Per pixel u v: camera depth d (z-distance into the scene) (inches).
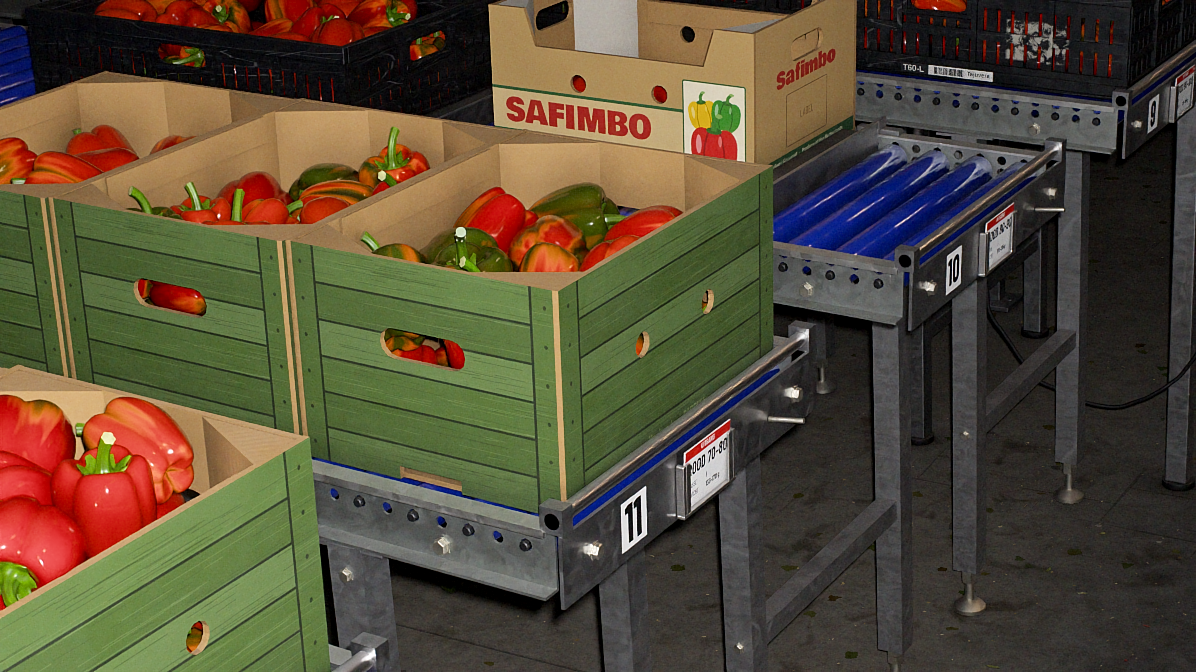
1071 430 149.59
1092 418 165.00
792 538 149.03
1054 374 173.71
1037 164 109.63
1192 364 149.11
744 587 108.42
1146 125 124.03
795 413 88.96
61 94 99.61
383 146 94.63
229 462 62.55
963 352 131.18
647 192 88.25
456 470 77.81
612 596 98.12
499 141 89.19
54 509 56.29
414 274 75.74
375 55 116.65
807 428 166.66
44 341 86.92
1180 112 128.86
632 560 97.44
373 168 91.77
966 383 131.79
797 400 88.34
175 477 62.76
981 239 103.68
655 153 87.40
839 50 114.37
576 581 75.55
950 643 133.94
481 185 88.42
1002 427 164.49
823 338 171.39
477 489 77.57
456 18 122.07
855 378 175.57
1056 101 122.53
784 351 87.43
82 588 55.00
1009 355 178.15
